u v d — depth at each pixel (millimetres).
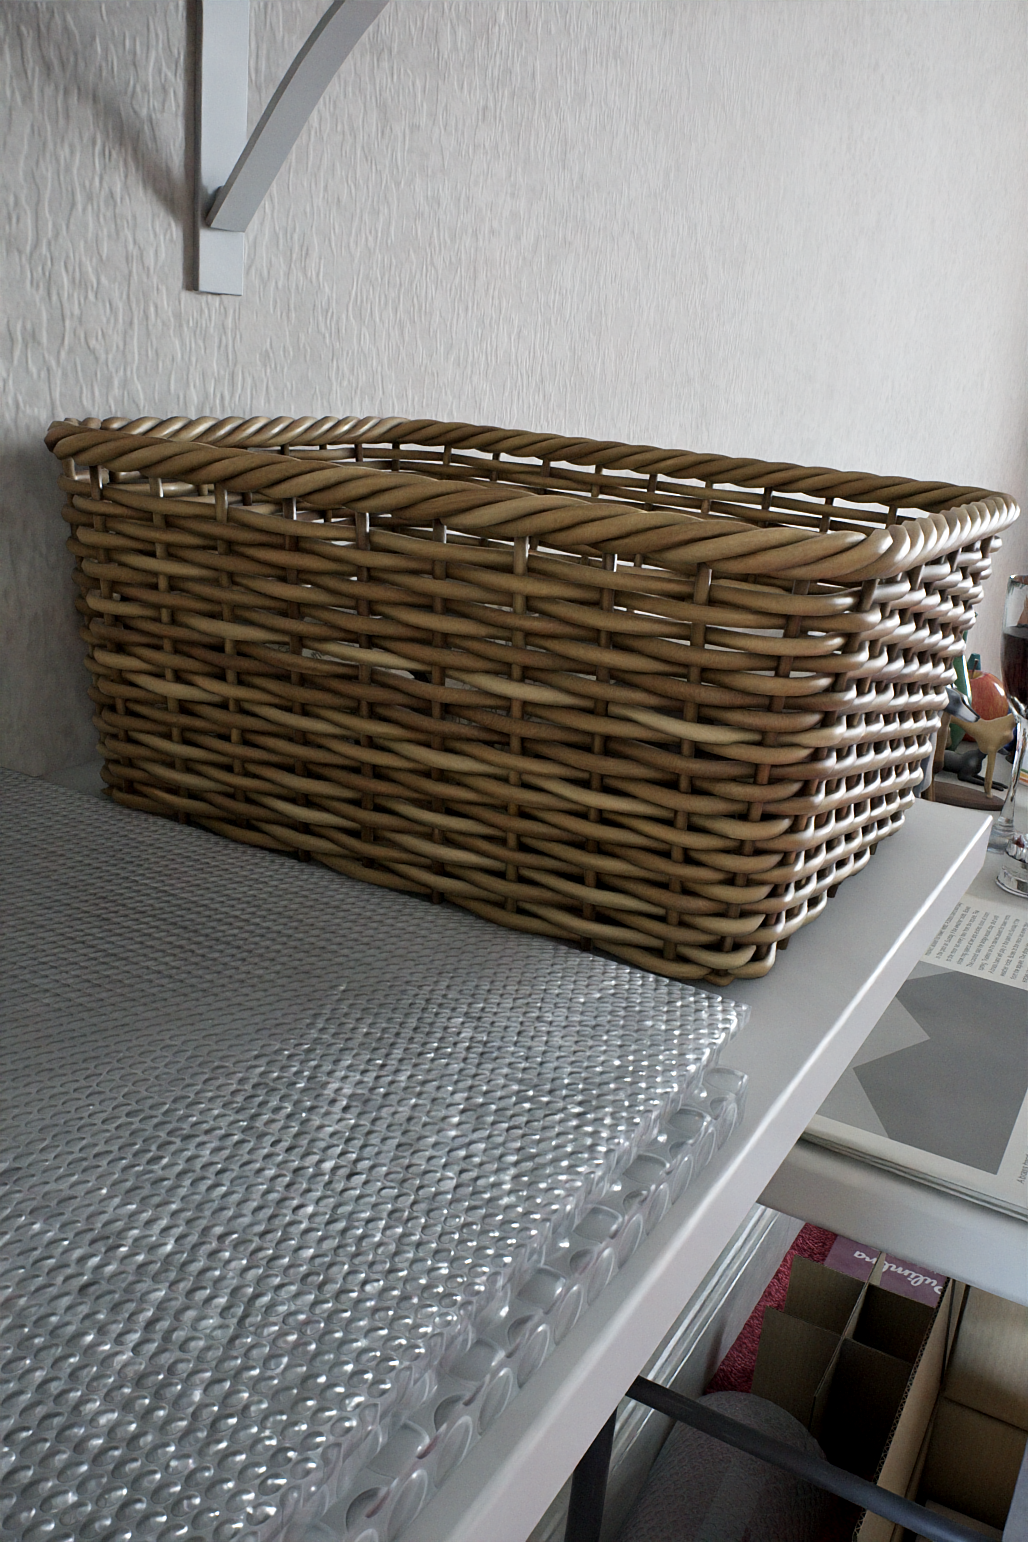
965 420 1639
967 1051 774
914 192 1219
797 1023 329
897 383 1320
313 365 534
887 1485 989
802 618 300
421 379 602
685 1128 280
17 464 419
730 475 496
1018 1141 686
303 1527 179
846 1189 662
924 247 1292
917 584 346
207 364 482
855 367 1184
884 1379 1401
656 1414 1345
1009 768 1384
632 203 741
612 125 701
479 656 337
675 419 862
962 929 946
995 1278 634
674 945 338
